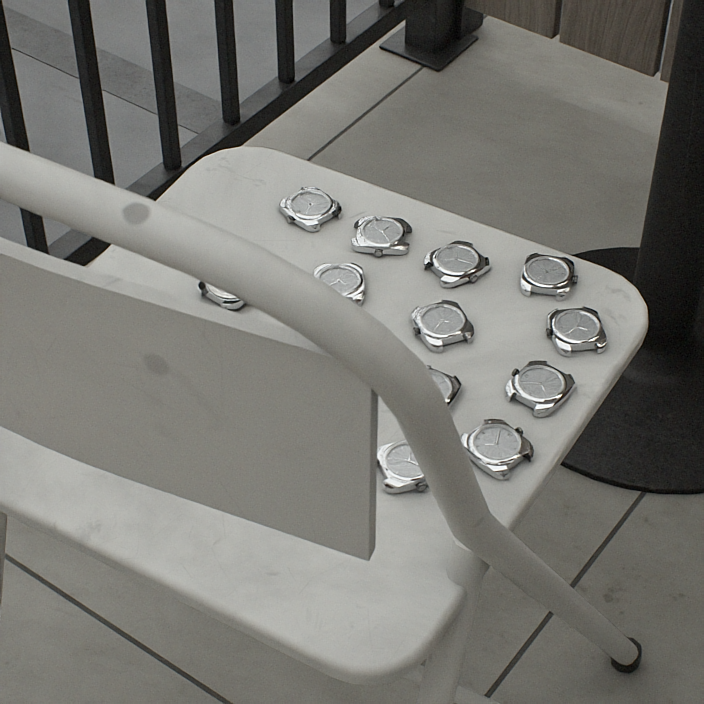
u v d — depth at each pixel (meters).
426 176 1.857
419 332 0.992
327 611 0.838
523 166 1.871
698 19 1.295
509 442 0.919
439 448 0.627
